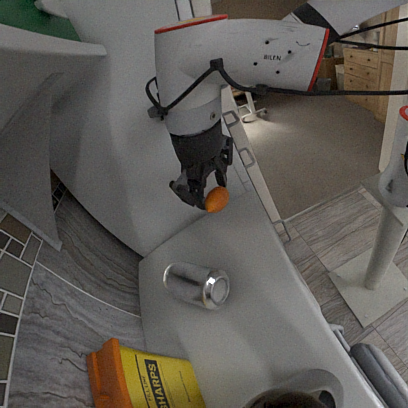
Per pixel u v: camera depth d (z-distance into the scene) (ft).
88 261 0.500
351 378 0.801
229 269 1.049
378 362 0.908
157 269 1.035
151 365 0.491
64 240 0.294
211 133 0.614
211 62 0.312
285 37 0.334
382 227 2.052
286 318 0.930
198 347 0.829
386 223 1.941
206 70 0.340
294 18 0.416
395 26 3.434
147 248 1.080
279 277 1.032
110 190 0.602
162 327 0.855
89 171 0.398
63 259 0.276
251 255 1.093
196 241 1.141
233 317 0.920
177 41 0.191
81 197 0.420
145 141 0.618
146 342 0.794
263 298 0.975
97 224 0.636
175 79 0.310
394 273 3.986
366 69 6.087
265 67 0.398
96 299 0.500
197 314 0.914
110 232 0.779
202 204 0.952
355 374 0.813
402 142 1.120
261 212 1.248
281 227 4.413
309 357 0.845
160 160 0.768
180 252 1.100
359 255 4.177
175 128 0.481
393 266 4.060
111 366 0.289
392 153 1.312
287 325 0.914
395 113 3.702
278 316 0.933
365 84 6.725
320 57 0.405
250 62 0.367
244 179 1.281
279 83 0.479
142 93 0.408
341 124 6.999
